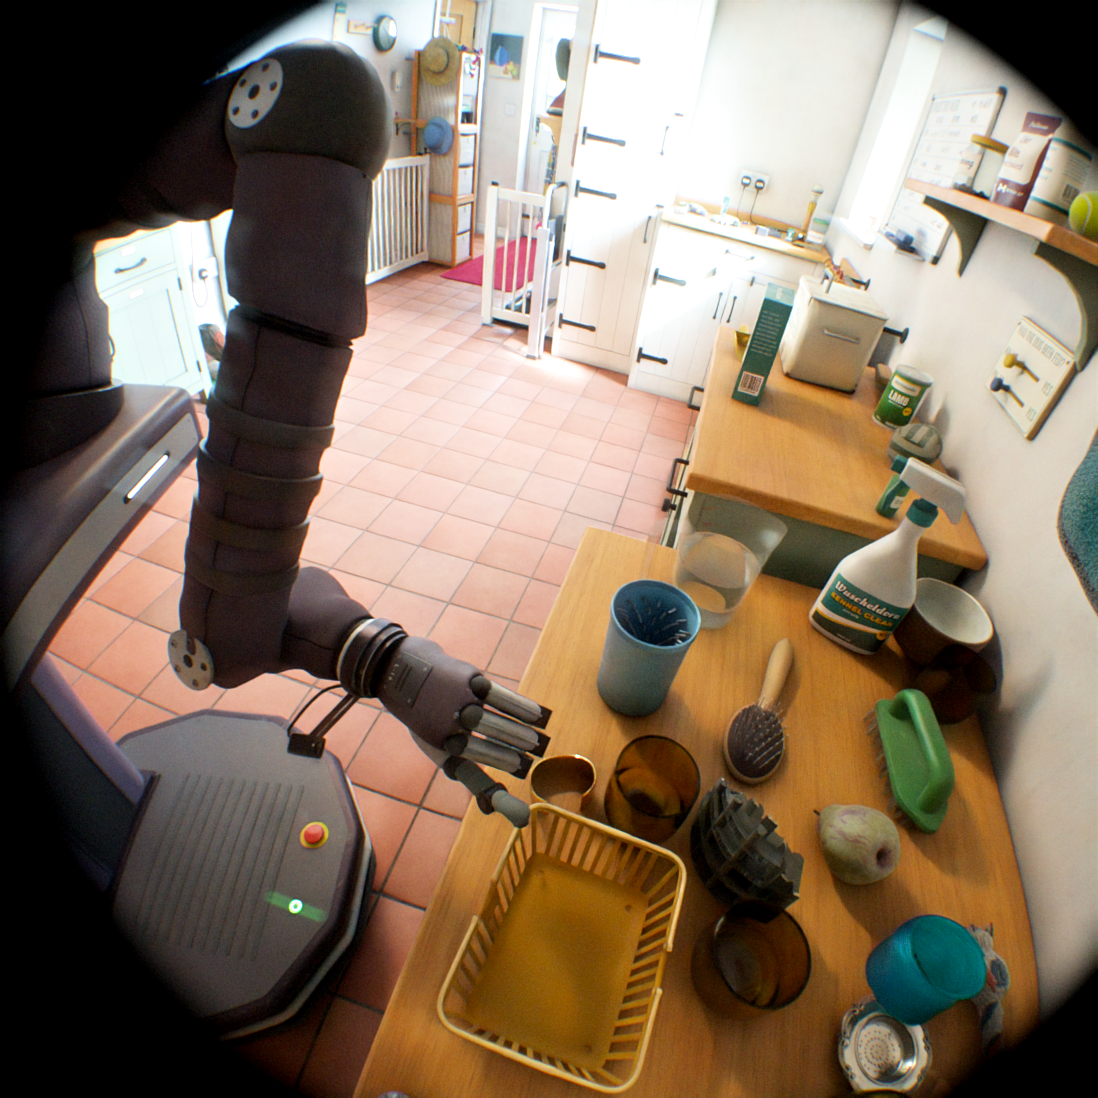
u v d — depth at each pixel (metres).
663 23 2.095
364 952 0.968
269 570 0.346
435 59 3.168
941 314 1.137
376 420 2.348
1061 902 0.468
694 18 2.060
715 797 0.468
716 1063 0.378
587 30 2.351
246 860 0.831
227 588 0.331
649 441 2.643
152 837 0.813
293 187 0.259
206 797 0.888
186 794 0.882
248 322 0.279
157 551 1.583
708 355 2.856
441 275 3.973
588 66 2.261
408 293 3.596
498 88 4.353
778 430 0.942
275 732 1.008
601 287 2.907
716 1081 0.368
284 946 0.753
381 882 1.070
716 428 0.903
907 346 1.298
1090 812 0.475
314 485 0.344
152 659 1.318
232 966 0.710
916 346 1.241
